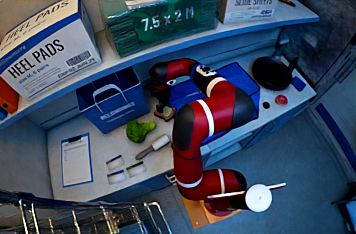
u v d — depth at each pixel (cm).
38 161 83.8
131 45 57.4
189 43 65.1
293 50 124.4
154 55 62.9
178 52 106.8
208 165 168.8
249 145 171.0
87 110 77.1
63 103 95.3
